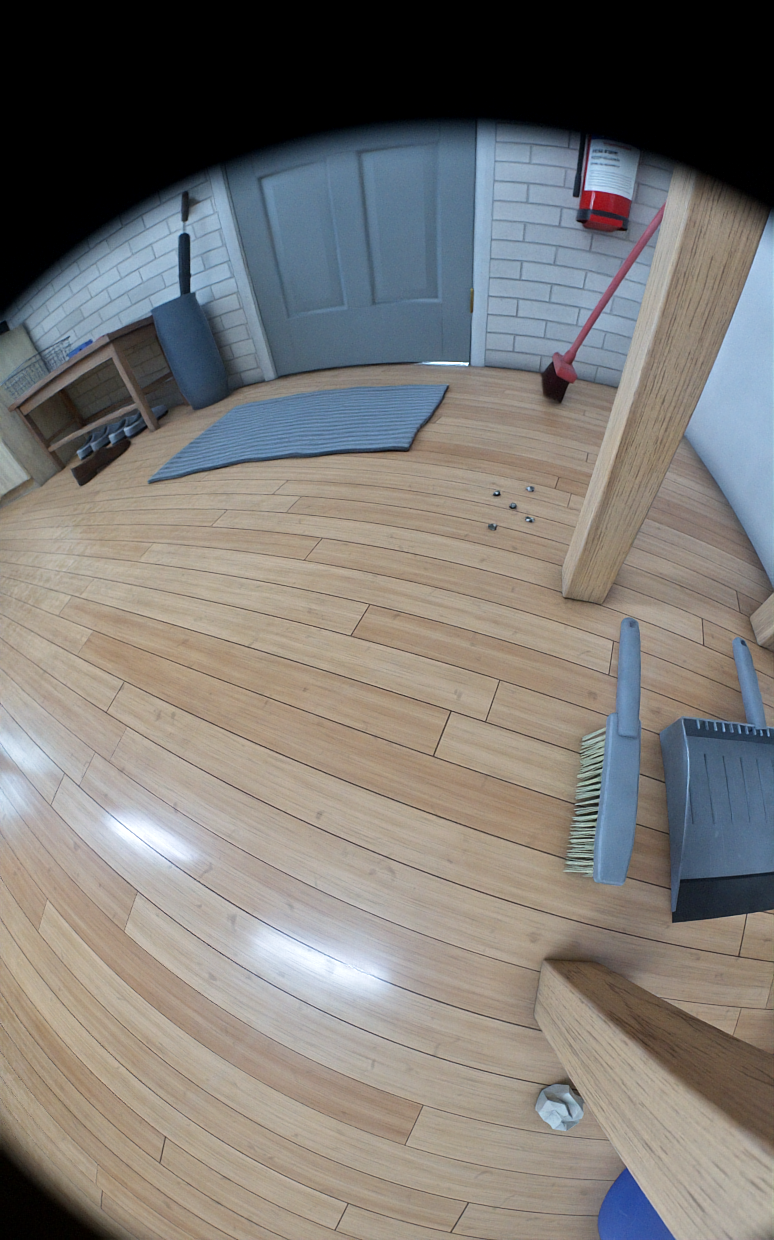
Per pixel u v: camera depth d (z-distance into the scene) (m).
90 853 0.314
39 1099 0.159
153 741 0.373
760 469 0.474
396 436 0.636
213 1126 0.204
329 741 0.374
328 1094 0.235
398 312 0.764
